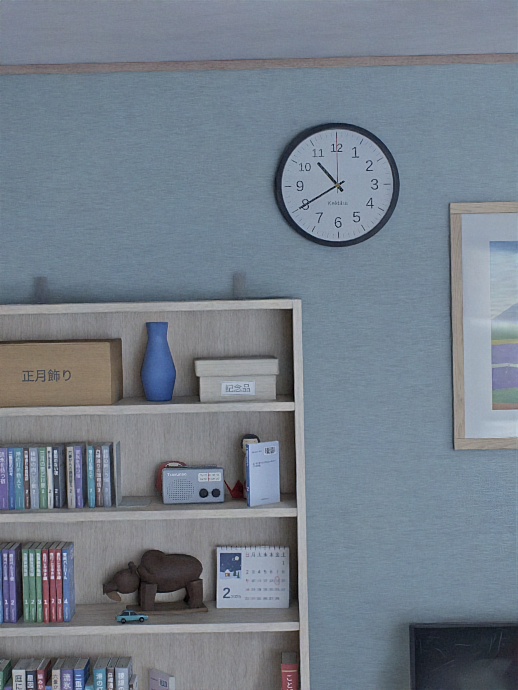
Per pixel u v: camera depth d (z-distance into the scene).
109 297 4.211
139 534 4.215
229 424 4.202
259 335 4.192
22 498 4.009
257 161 4.194
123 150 4.197
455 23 3.664
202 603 4.137
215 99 4.189
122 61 4.166
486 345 4.193
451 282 4.177
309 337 4.209
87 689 3.994
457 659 3.965
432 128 4.186
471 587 4.228
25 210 4.206
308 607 4.235
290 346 4.192
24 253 4.210
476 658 3.965
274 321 4.191
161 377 4.017
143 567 4.082
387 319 4.205
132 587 4.057
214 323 4.193
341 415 4.215
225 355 4.195
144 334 4.196
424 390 4.210
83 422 4.206
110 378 3.946
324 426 4.217
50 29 3.621
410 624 3.968
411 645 3.966
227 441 4.203
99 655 4.228
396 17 3.560
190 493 4.033
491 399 4.198
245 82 4.187
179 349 4.196
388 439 4.216
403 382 4.210
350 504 4.224
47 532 4.217
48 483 4.009
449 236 4.195
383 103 4.185
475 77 4.180
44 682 4.000
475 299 4.189
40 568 3.996
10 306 3.912
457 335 4.180
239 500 4.082
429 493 4.220
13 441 4.210
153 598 4.062
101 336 4.197
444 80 4.181
